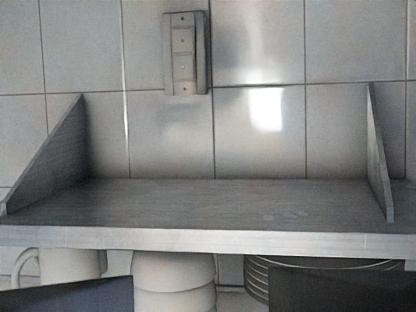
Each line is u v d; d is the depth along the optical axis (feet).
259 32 2.656
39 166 2.444
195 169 2.814
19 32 2.935
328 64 2.603
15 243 2.045
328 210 2.059
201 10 2.667
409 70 2.527
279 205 2.169
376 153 2.179
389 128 2.579
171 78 2.734
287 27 2.624
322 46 2.599
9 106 3.003
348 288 0.199
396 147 2.583
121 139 2.883
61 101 2.931
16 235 2.040
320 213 2.020
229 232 1.856
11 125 3.015
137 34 2.792
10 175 3.056
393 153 2.589
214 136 2.770
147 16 2.768
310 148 2.672
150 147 2.853
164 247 1.915
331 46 2.590
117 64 2.836
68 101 2.922
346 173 2.649
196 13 2.665
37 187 2.425
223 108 2.742
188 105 2.780
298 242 1.808
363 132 2.607
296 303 0.270
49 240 2.012
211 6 2.691
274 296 0.317
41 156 2.462
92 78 2.876
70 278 2.160
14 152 3.032
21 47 2.943
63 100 2.928
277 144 2.705
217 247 1.872
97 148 2.920
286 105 2.671
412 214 1.955
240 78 2.704
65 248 2.145
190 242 1.891
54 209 2.258
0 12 2.944
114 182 2.804
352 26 2.558
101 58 2.851
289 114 2.674
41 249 2.180
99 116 2.894
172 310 2.080
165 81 2.744
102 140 2.908
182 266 2.081
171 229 1.902
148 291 2.115
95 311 0.251
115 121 2.878
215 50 2.714
